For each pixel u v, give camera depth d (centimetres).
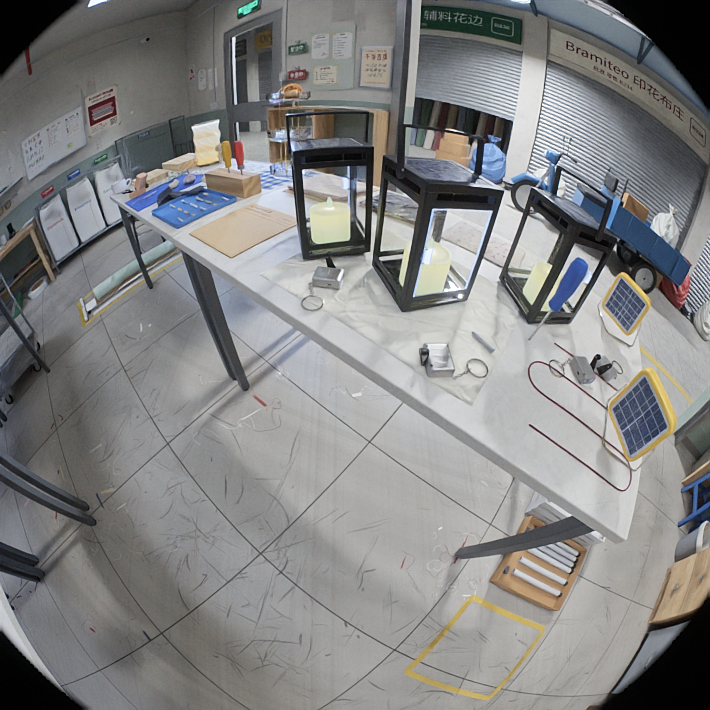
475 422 36.3
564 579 65.6
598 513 25.4
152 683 32.0
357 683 49.6
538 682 32.1
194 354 138.8
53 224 170.8
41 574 44.5
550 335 47.6
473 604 69.0
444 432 116.4
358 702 42.7
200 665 47.4
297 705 40.6
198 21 126.4
